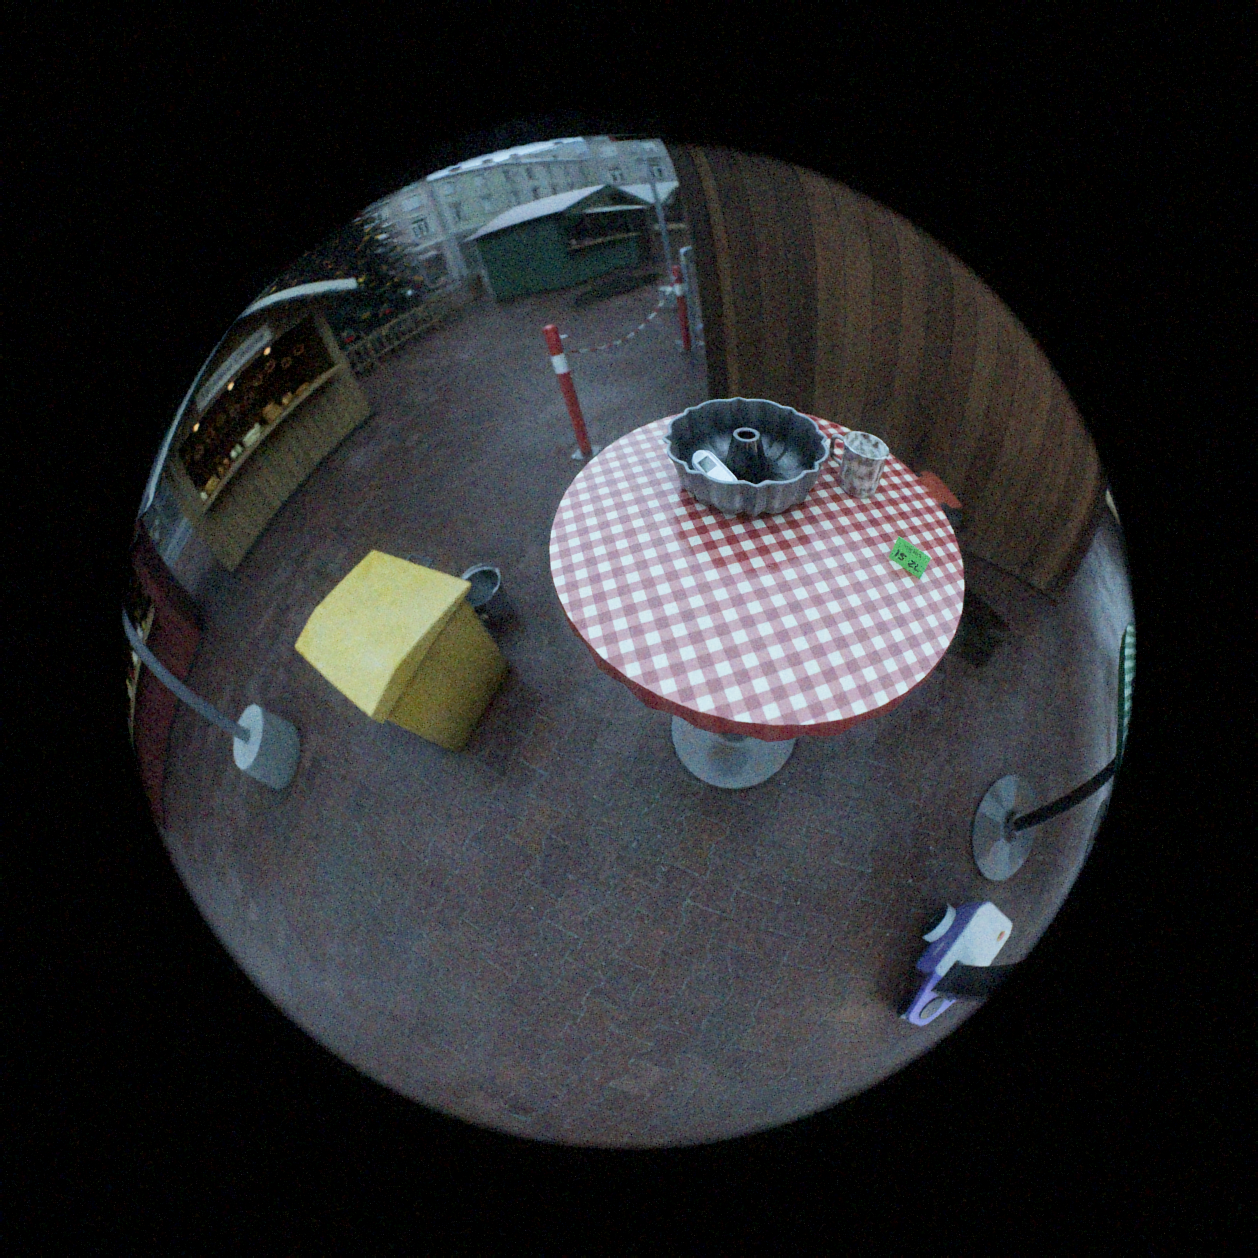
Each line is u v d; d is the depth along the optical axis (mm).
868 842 1199
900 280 795
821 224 743
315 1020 840
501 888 1335
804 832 1276
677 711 513
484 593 1992
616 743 1566
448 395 3721
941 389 1121
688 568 589
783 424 642
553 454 2605
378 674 1152
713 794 1408
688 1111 686
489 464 2702
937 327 880
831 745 1410
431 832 1480
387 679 1137
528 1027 1015
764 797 1368
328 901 1328
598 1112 720
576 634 604
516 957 1186
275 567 2816
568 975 1134
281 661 2166
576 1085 834
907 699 1427
